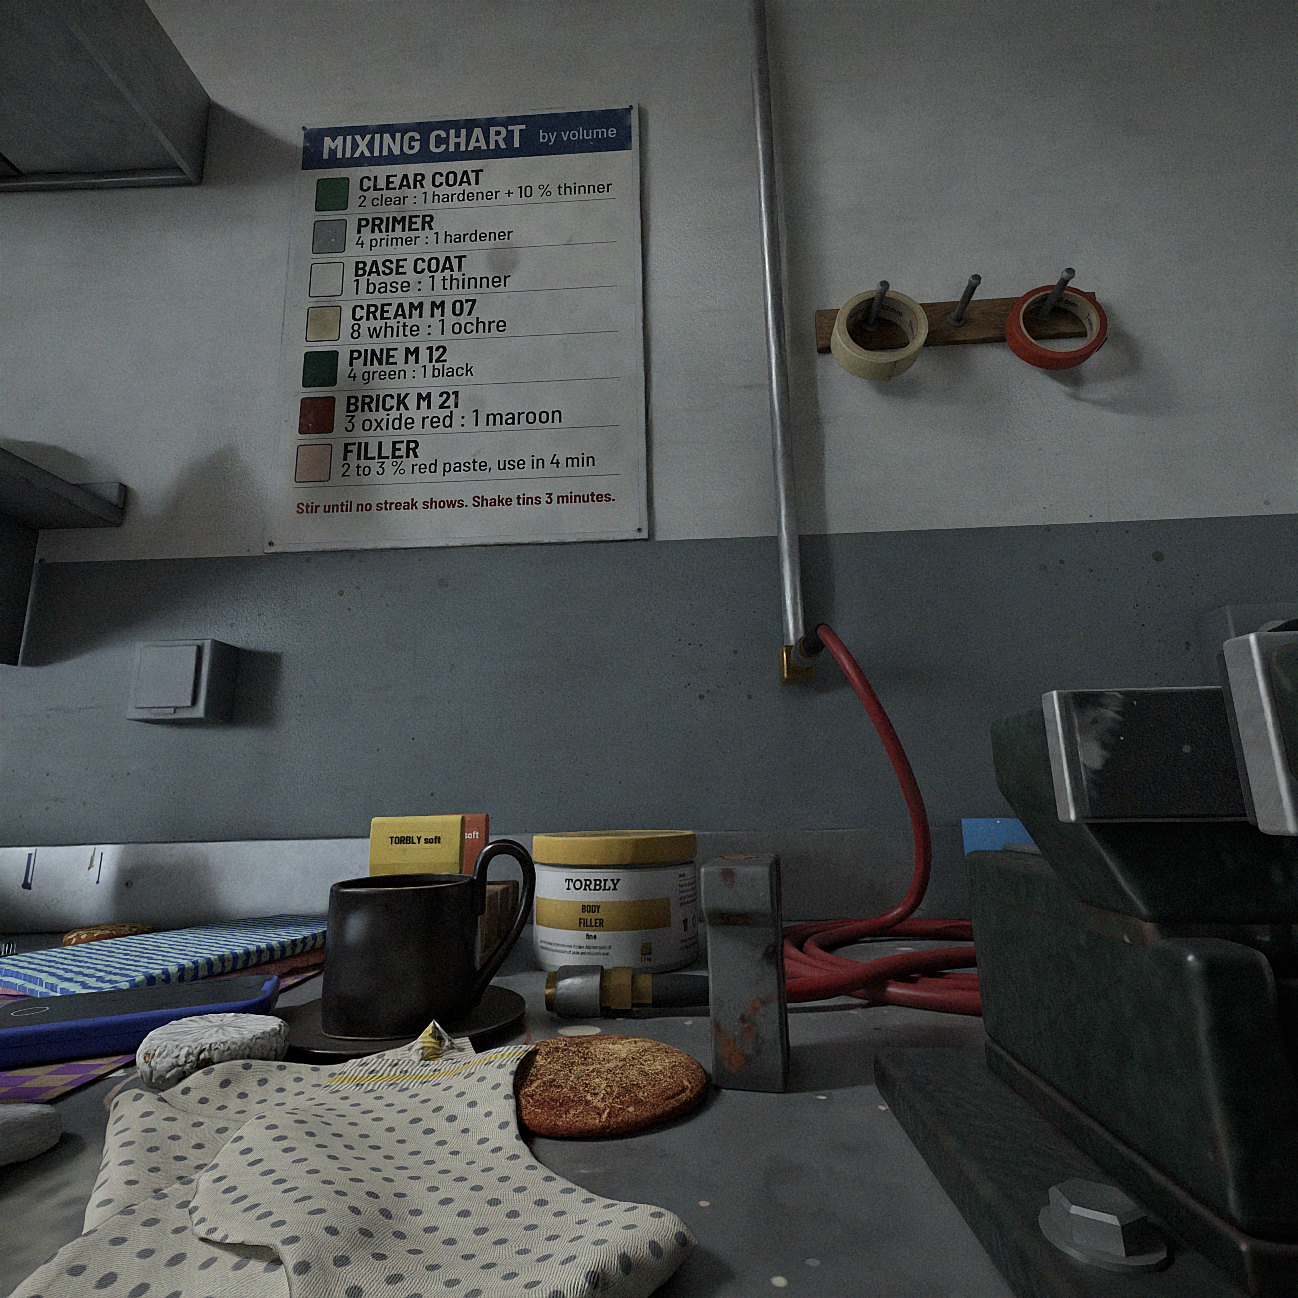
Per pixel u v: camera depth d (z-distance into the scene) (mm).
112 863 740
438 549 821
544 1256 174
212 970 464
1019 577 775
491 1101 265
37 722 807
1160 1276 152
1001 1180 189
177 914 726
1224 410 799
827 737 753
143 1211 199
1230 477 784
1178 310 827
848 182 887
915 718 751
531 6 970
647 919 494
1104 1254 157
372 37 975
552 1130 253
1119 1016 183
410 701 787
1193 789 164
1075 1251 158
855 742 750
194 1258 180
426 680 791
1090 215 858
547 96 940
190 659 753
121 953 519
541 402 842
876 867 695
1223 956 157
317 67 970
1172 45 897
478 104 943
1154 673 747
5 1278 190
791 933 588
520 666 788
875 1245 193
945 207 872
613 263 874
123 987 423
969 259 856
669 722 766
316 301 888
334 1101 278
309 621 813
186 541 842
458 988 374
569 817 752
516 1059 292
